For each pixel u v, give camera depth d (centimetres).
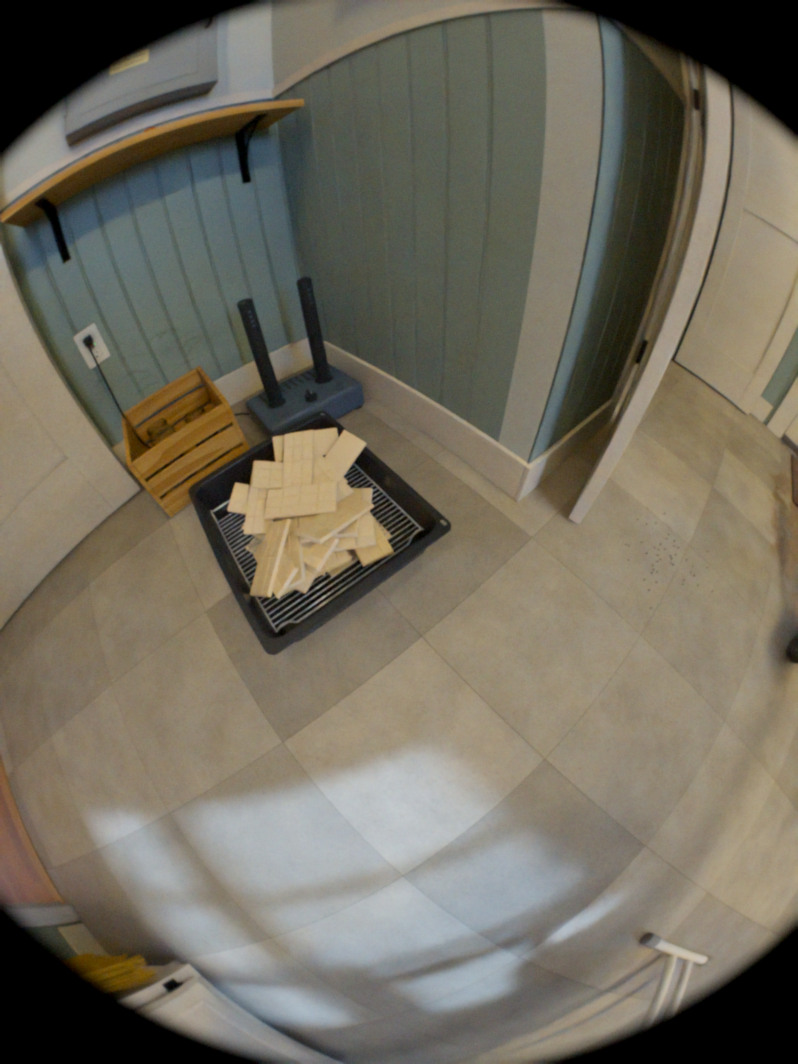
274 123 36.7
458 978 19.6
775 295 54.6
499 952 23.2
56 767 35.8
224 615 60.0
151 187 33.8
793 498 72.4
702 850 27.0
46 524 57.8
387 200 43.8
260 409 81.6
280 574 54.8
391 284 60.3
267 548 59.3
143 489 79.9
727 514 70.0
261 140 39.8
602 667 52.6
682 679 49.0
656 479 76.8
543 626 57.7
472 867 35.1
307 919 28.3
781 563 60.0
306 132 37.1
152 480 63.7
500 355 53.3
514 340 48.9
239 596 52.5
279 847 36.7
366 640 57.6
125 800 36.6
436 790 43.3
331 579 64.0
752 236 45.2
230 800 40.8
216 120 22.1
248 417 93.6
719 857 24.1
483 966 21.2
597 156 17.6
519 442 63.2
